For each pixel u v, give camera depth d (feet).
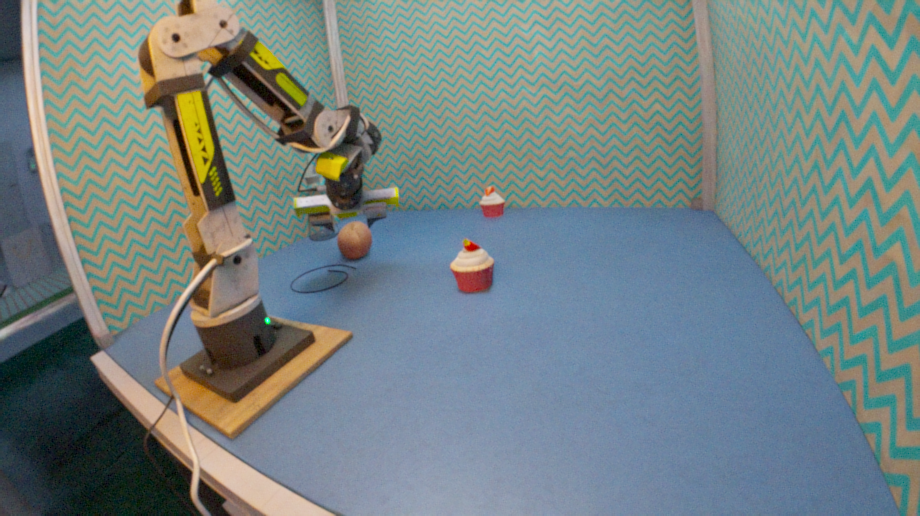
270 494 0.821
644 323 1.386
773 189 1.448
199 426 1.063
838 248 0.874
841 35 0.676
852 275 0.785
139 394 1.248
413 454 0.940
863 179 0.709
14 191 5.419
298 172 3.389
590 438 0.908
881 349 0.606
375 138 1.917
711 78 2.340
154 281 2.133
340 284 2.211
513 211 3.392
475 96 3.274
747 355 1.065
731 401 0.900
